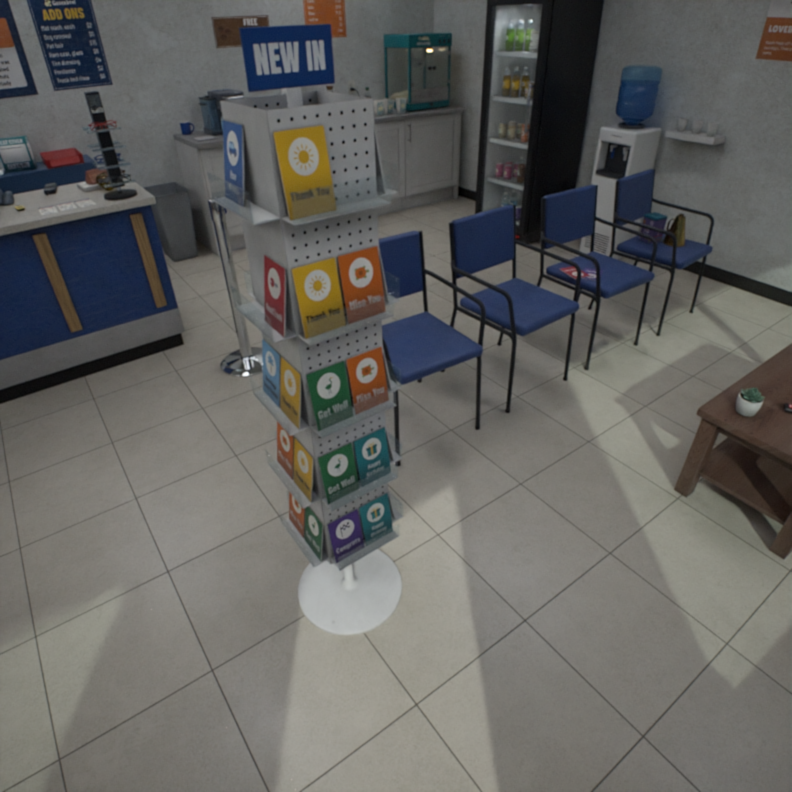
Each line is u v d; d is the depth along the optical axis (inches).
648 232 127.65
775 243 138.90
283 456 58.74
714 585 72.90
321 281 42.82
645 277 113.20
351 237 42.98
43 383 115.61
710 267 155.33
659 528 81.41
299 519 63.44
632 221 122.16
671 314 138.58
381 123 190.69
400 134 197.29
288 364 48.33
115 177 105.10
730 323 134.11
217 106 164.53
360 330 48.11
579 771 55.08
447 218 206.79
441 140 209.52
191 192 178.94
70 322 111.68
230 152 40.87
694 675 62.88
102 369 121.98
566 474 91.55
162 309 122.65
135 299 117.98
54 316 109.70
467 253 103.67
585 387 112.47
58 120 153.47
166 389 115.32
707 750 56.12
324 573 75.38
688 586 72.94
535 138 159.51
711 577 73.97
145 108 165.24
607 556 77.51
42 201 109.01
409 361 87.13
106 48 152.02
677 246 126.89
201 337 133.84
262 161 37.75
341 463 54.30
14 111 146.35
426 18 205.25
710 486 88.27
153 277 117.63
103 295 113.58
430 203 223.75
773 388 81.83
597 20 151.88
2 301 102.76
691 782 53.71
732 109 135.62
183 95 169.74
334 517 58.34
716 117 139.46
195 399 112.04
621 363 119.78
